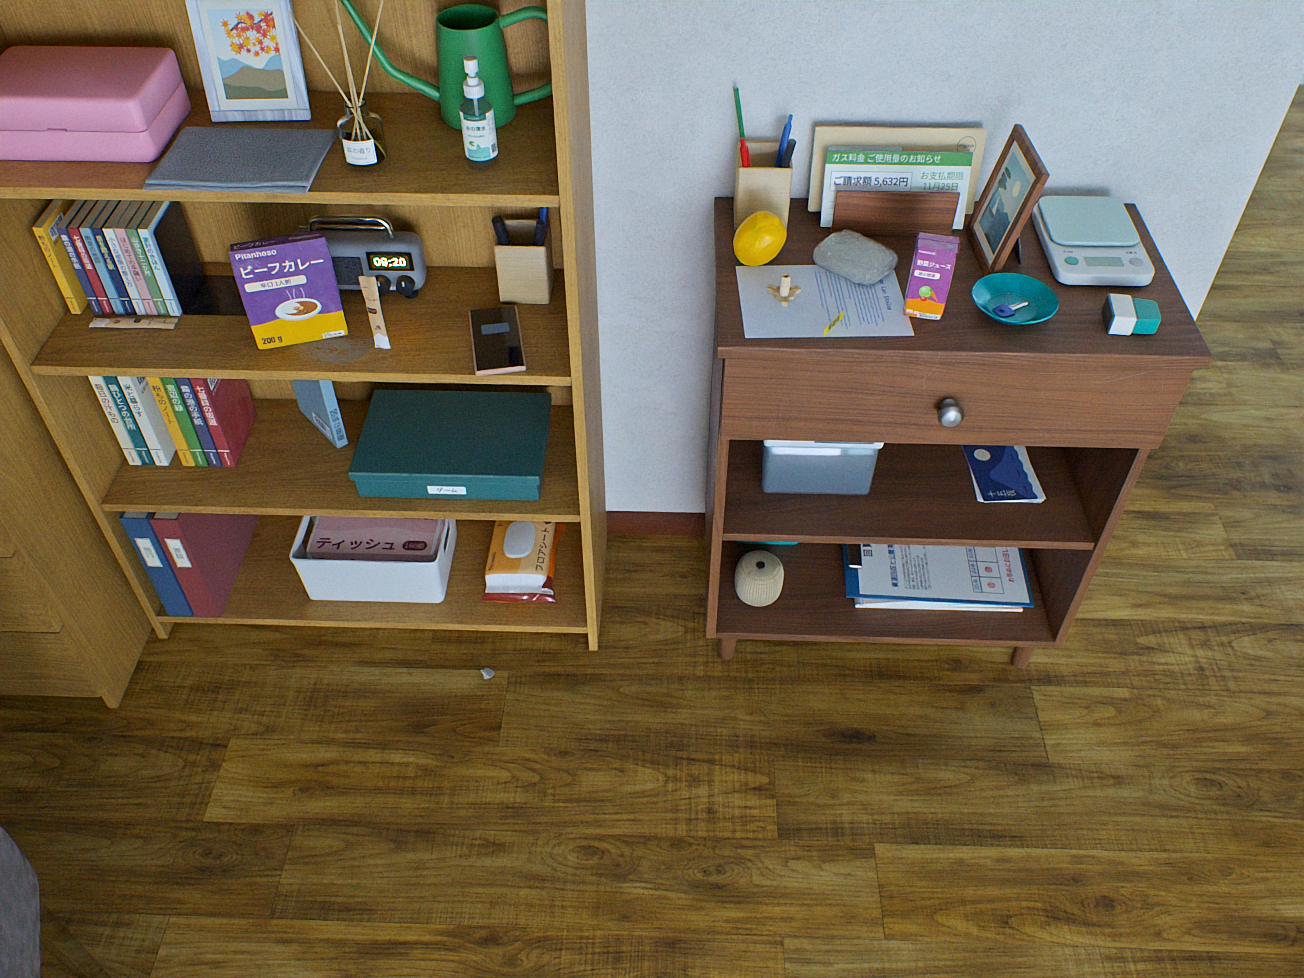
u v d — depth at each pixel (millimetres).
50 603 1696
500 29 1390
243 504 1763
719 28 1468
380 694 1926
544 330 1614
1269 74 1486
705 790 1795
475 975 1591
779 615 1897
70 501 1743
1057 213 1555
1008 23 1450
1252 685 1931
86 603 1797
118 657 1906
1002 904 1661
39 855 1721
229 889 1682
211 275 1711
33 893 1342
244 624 2033
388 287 1630
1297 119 3351
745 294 1474
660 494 2111
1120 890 1675
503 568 1935
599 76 1522
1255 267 2811
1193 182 1603
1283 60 1471
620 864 1707
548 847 1727
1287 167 3154
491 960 1606
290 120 1471
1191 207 1632
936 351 1390
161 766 1829
